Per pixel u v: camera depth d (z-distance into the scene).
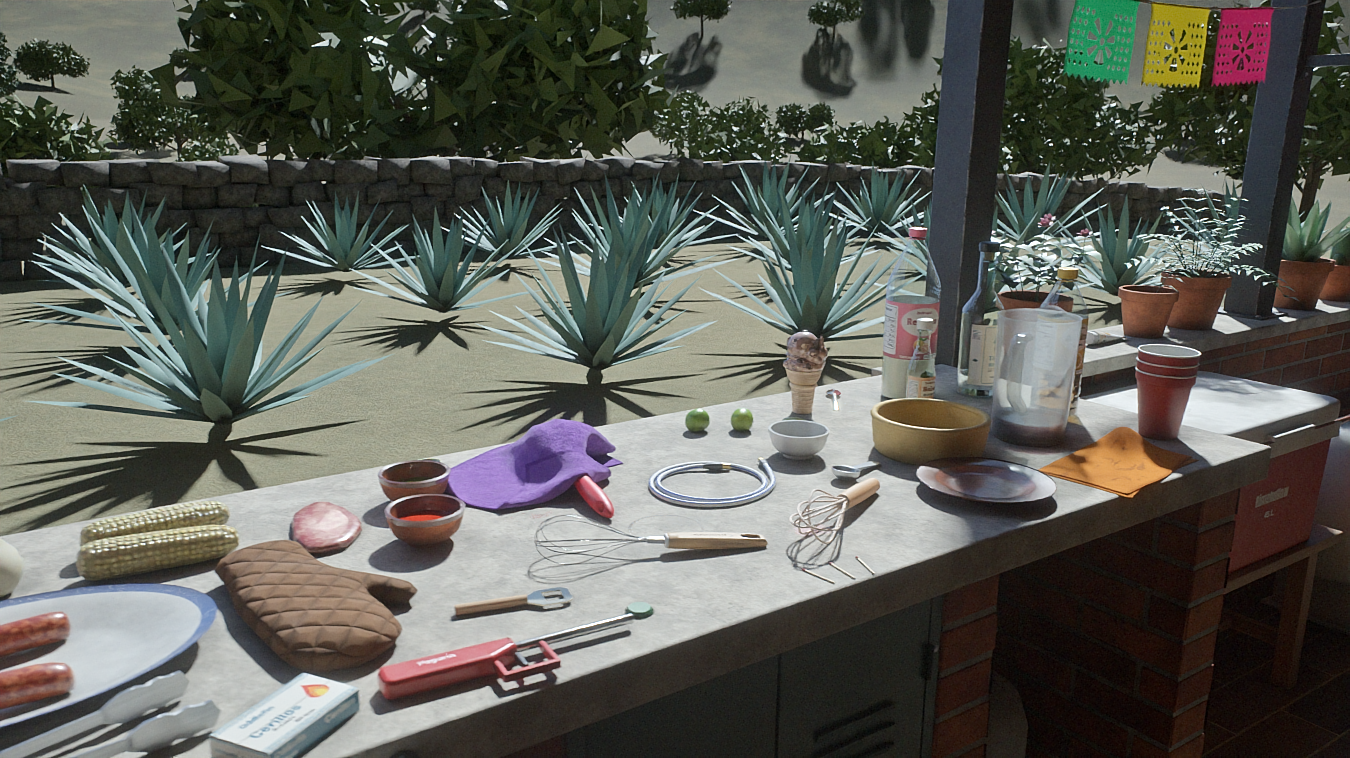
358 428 4.854
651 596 1.193
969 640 1.447
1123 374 2.763
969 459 1.630
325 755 0.895
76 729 0.909
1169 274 2.880
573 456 1.525
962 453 1.643
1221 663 2.861
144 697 0.950
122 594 1.136
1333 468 2.842
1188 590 1.799
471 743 0.966
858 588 1.241
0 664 1.034
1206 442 1.802
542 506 1.462
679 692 1.153
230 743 0.876
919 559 1.305
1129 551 1.880
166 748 0.905
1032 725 2.112
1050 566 2.021
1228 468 1.713
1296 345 3.291
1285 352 3.259
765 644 1.168
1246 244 3.159
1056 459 1.698
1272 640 2.761
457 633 1.103
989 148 2.311
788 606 1.178
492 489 1.519
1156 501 1.603
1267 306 3.193
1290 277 3.284
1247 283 3.171
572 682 1.020
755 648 1.160
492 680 1.013
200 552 1.253
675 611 1.158
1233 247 3.057
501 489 1.519
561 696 1.015
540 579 1.233
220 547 1.266
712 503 1.463
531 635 1.101
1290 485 2.489
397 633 1.067
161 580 1.222
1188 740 1.911
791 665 1.251
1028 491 1.514
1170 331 2.950
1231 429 2.282
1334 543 2.670
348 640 1.028
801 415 1.927
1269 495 2.435
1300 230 3.339
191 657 1.053
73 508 3.855
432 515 1.356
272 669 1.031
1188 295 2.940
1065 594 2.006
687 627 1.122
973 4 2.225
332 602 1.088
